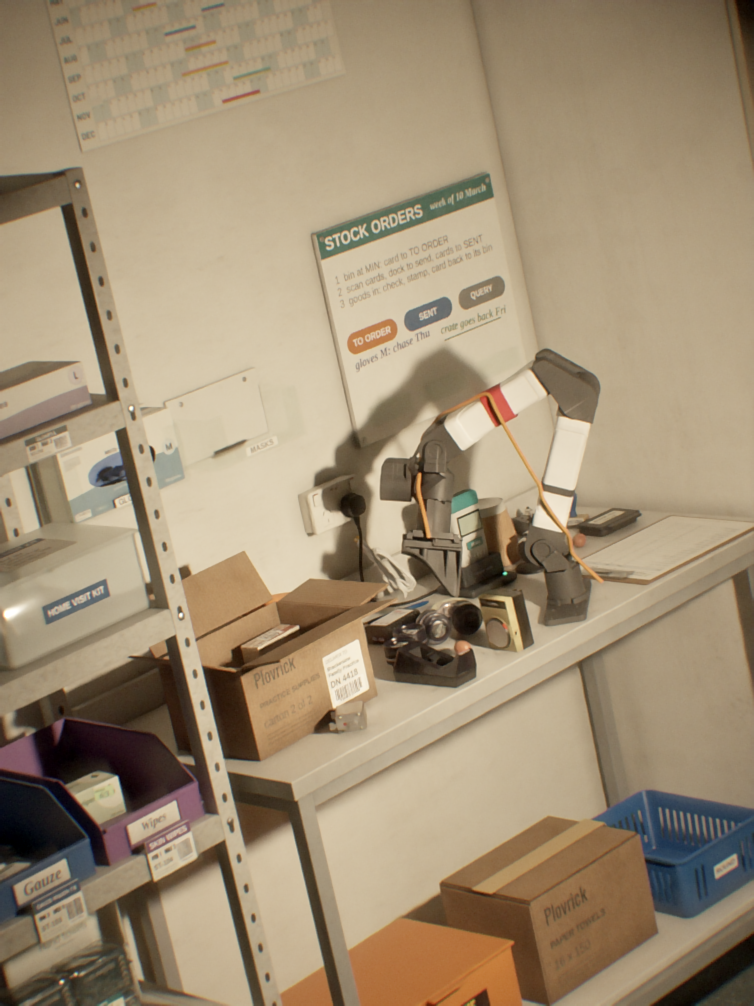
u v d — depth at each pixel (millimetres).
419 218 4648
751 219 4436
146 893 4247
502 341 4813
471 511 4525
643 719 5033
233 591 4168
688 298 4595
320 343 4518
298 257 4472
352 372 4555
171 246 4279
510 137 4770
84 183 3637
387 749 3954
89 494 4090
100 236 4177
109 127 4175
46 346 4115
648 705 5010
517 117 4741
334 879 4608
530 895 4392
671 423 4723
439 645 4298
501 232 4816
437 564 4304
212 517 4370
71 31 4114
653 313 4666
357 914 4652
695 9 4372
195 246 4314
